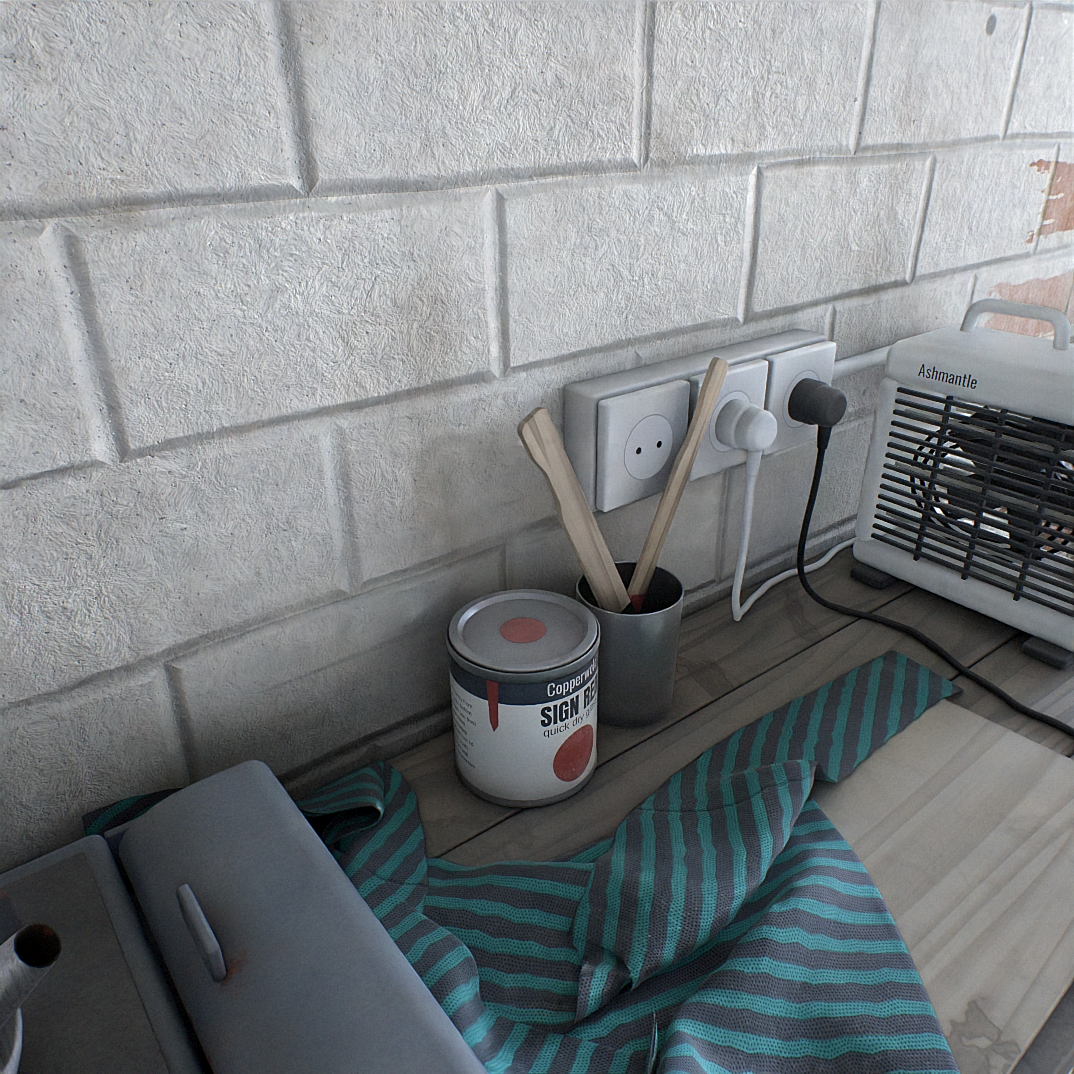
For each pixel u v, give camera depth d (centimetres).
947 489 84.6
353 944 38.4
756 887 50.6
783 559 89.8
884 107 74.3
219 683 54.3
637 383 63.1
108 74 39.7
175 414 46.8
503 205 54.7
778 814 54.4
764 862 51.7
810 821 56.0
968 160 84.9
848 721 64.9
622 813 58.5
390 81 47.7
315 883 41.4
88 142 40.1
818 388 71.5
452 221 53.0
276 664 56.4
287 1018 35.4
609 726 66.6
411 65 48.1
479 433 59.9
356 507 55.9
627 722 65.7
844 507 93.6
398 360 54.0
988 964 46.9
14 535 44.1
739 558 71.9
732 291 70.6
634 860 51.5
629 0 55.1
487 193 53.8
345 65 45.9
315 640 57.6
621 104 57.5
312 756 60.9
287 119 45.1
